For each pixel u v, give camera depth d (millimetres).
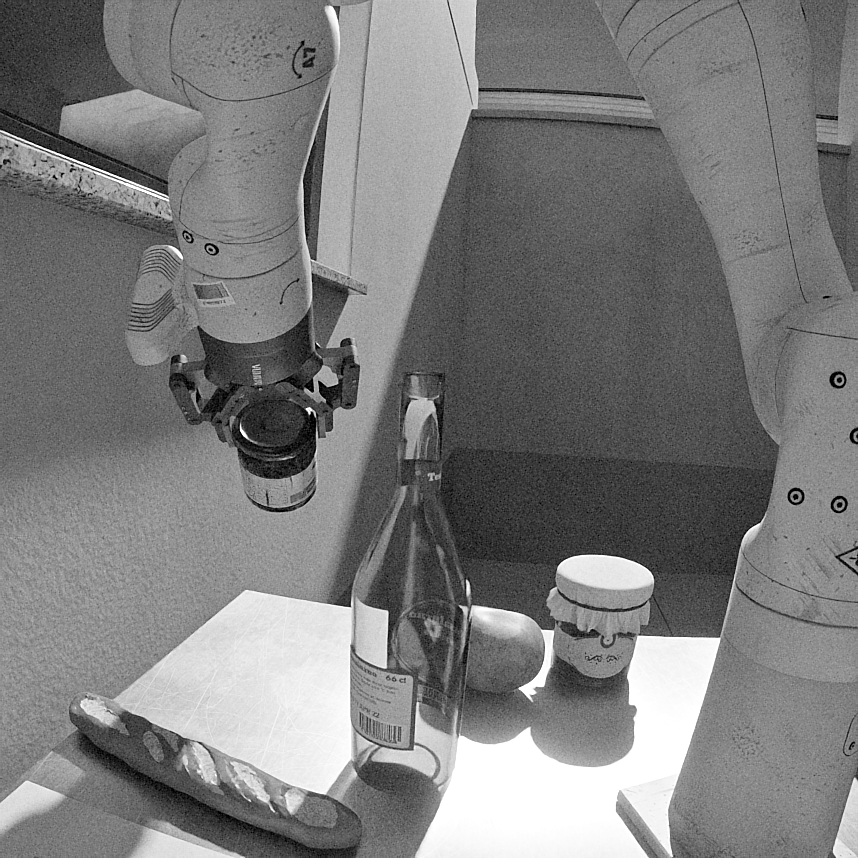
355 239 1034
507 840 286
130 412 449
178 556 536
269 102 183
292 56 170
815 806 218
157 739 323
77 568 386
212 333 309
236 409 400
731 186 247
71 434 377
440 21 1681
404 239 1445
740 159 234
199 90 171
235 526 660
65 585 371
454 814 310
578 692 459
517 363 2950
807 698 214
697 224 2666
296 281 297
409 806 317
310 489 480
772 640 228
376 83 1046
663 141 2633
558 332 2889
